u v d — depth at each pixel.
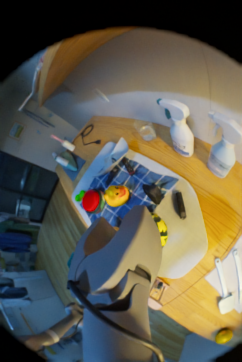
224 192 0.265
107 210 0.409
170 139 0.380
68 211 1.974
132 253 0.090
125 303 0.073
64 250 1.874
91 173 0.495
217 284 0.211
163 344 0.634
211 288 0.218
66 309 0.257
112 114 0.571
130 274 0.084
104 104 0.477
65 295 1.732
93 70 0.190
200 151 0.319
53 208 2.341
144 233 0.108
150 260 0.112
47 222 2.430
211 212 0.278
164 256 0.289
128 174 0.396
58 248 1.996
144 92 0.260
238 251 0.206
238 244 0.212
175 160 0.359
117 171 0.405
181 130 0.238
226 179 0.265
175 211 0.301
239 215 0.228
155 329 0.820
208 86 0.104
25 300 0.475
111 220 0.393
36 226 1.109
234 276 0.188
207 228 0.275
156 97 0.259
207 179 0.298
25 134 1.133
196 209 0.274
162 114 0.339
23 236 0.843
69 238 1.836
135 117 0.478
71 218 1.889
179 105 0.166
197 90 0.138
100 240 0.149
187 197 0.292
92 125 0.685
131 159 0.402
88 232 0.140
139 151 0.435
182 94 0.185
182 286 0.266
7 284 0.475
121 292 0.069
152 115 0.383
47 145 1.657
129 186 0.384
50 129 1.480
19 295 0.536
